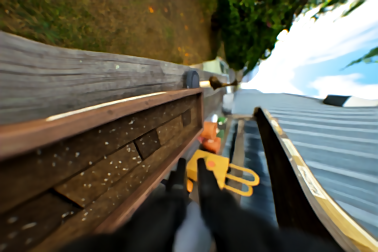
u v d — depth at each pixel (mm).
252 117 1181
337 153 606
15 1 382
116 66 146
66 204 67
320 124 1030
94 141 82
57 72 90
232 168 558
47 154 56
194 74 334
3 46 69
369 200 372
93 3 546
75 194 71
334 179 451
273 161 481
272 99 2624
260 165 648
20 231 53
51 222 61
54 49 86
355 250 145
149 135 143
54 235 63
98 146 86
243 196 478
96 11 567
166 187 57
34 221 55
